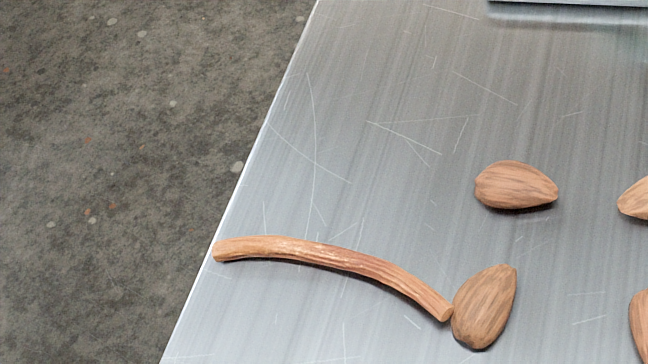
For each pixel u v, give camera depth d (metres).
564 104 0.263
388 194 0.254
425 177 0.256
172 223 1.359
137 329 1.248
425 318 0.227
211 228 1.339
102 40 1.671
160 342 1.228
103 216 1.393
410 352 0.222
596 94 0.264
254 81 1.525
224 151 1.434
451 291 0.230
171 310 1.258
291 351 0.228
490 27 0.290
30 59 1.674
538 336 0.218
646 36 0.275
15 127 1.561
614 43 0.275
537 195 0.238
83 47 1.668
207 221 1.349
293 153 0.271
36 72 1.646
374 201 0.253
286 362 0.226
